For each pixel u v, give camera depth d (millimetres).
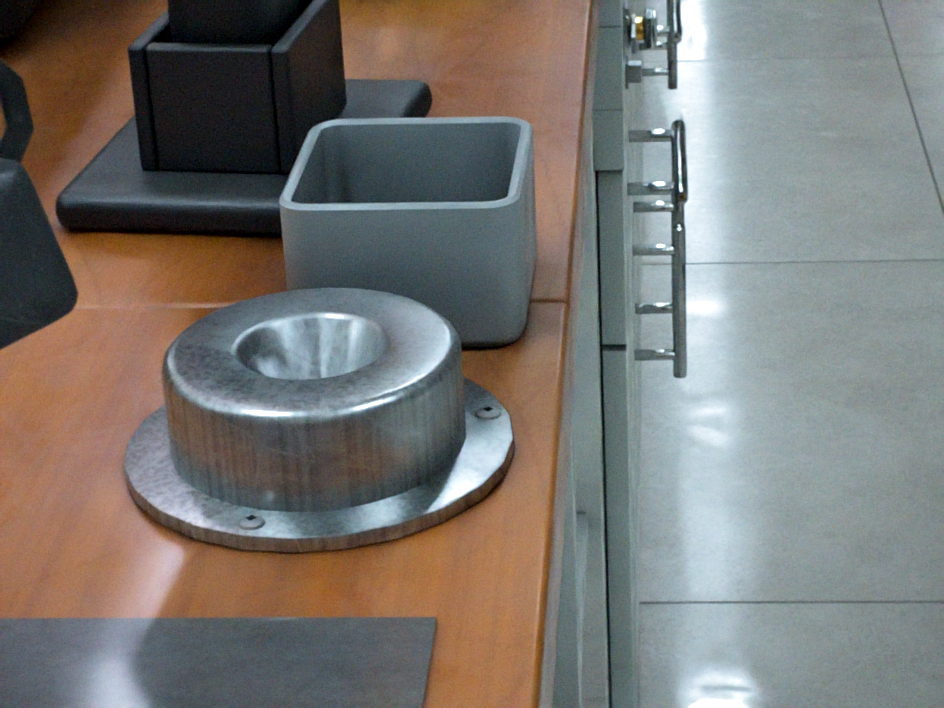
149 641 457
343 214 559
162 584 479
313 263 566
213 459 498
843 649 2066
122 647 455
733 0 3865
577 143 705
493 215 556
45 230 255
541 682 442
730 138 3267
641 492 2346
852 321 2693
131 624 463
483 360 569
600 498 1564
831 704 1990
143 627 461
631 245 1824
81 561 489
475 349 575
